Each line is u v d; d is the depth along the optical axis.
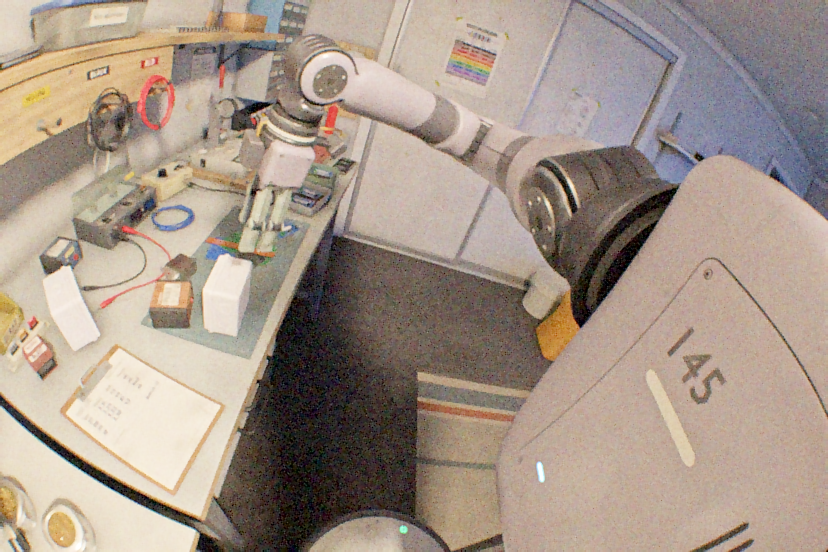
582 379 0.171
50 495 0.210
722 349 0.089
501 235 2.440
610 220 0.165
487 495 1.246
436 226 2.394
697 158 1.676
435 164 2.128
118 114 0.619
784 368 0.060
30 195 0.422
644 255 0.152
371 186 2.247
